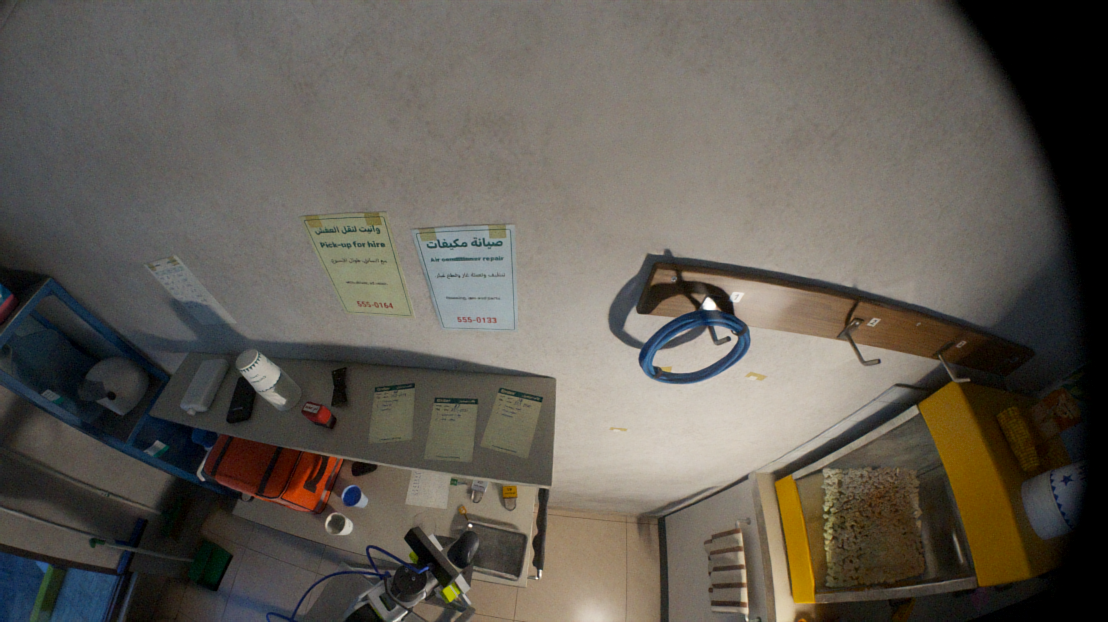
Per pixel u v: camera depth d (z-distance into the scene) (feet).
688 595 3.864
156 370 3.293
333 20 0.677
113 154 1.026
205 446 3.641
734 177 0.887
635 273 1.345
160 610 4.623
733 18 0.501
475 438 1.971
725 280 1.195
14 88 0.572
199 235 1.498
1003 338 0.786
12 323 1.613
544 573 5.181
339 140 1.036
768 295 1.190
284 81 0.841
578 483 4.186
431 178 1.141
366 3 0.637
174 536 5.031
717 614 3.103
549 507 5.683
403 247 1.450
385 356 2.292
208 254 1.624
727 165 0.862
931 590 0.942
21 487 2.514
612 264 1.333
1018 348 0.724
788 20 0.442
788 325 1.290
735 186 0.911
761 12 0.457
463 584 2.070
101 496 3.787
